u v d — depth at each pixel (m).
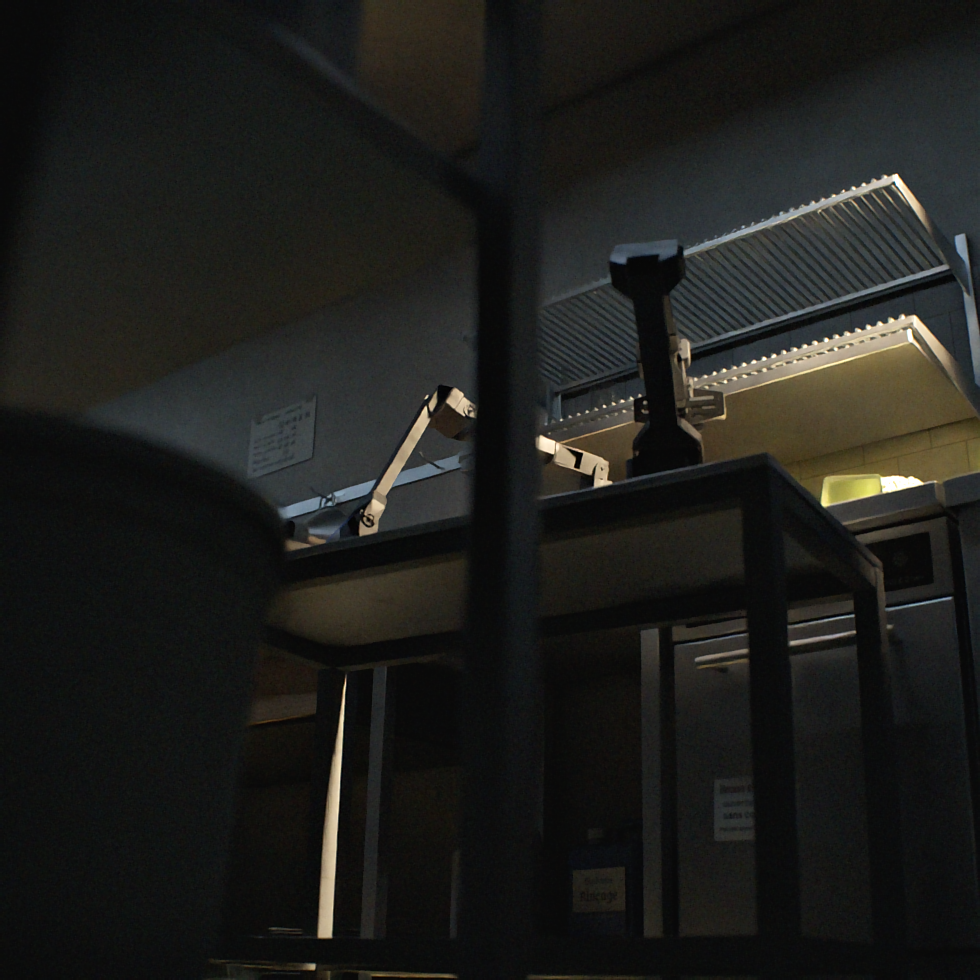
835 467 2.776
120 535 0.607
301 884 3.439
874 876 1.755
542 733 2.992
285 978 2.693
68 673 0.579
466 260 3.743
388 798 2.542
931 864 1.824
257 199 0.835
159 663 0.611
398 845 3.262
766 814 1.420
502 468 0.760
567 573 1.970
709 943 1.410
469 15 3.336
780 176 3.104
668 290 1.772
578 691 3.048
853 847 1.908
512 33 0.873
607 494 1.669
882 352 2.343
